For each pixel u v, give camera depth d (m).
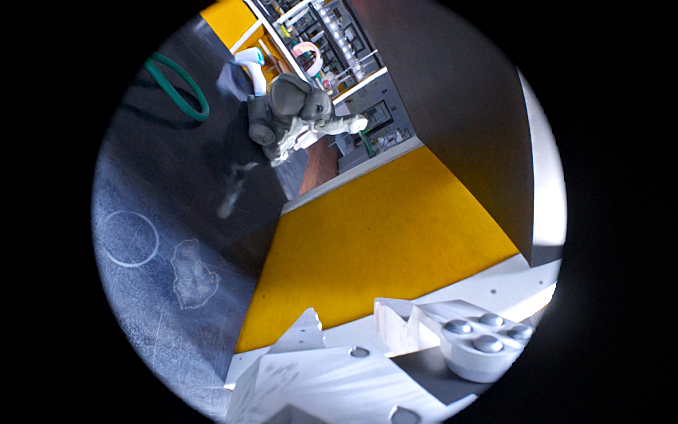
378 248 0.255
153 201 0.246
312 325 0.079
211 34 0.557
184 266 0.250
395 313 0.086
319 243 0.334
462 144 0.175
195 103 0.389
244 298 0.309
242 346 0.265
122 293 0.174
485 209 0.194
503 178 0.128
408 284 0.200
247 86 0.631
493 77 0.085
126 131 0.240
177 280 0.234
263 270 0.373
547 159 0.083
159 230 0.240
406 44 0.172
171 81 0.348
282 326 0.253
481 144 0.138
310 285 0.277
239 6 1.422
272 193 0.501
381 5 0.164
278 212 0.489
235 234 0.349
